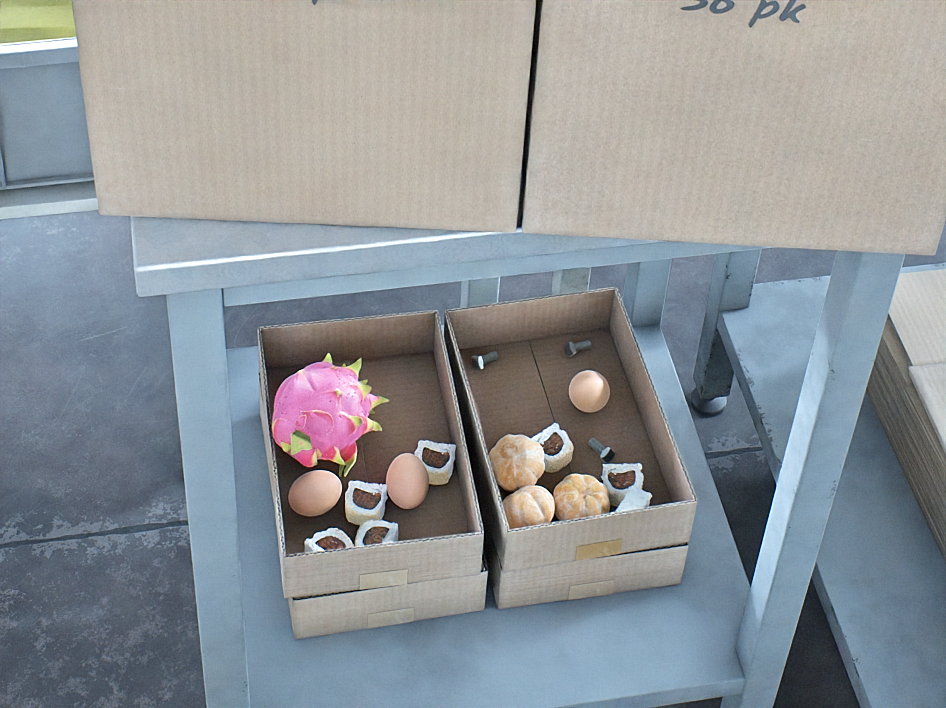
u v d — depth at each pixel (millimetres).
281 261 1287
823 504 1663
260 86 1218
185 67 1208
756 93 1213
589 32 1182
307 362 2031
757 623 1794
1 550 2154
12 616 2089
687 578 1938
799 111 1222
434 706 1811
